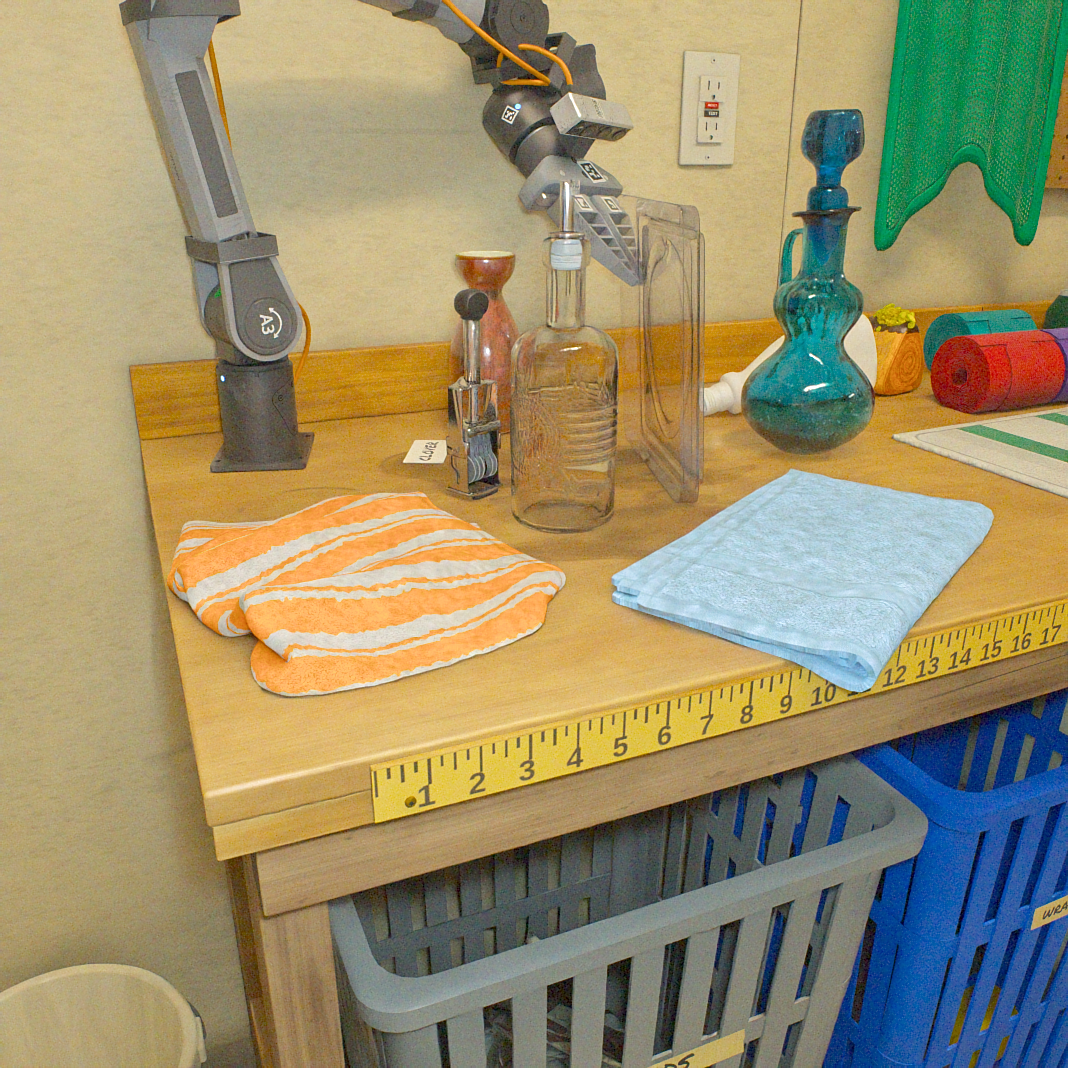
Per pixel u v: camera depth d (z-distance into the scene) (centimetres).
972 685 63.5
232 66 84.3
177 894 110.5
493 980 59.0
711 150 104.9
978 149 111.8
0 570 90.9
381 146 91.6
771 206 110.8
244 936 99.8
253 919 58.7
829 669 50.5
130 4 67.0
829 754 60.1
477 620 54.2
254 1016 100.7
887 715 61.0
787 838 87.9
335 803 43.4
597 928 62.7
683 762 55.2
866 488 72.5
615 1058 89.3
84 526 92.6
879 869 74.2
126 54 80.7
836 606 53.5
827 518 66.5
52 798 100.6
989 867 80.2
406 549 59.8
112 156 82.9
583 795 53.0
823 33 105.9
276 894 47.2
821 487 72.7
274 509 72.9
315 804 43.0
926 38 104.9
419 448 87.4
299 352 94.3
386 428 94.5
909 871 82.7
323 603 50.8
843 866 69.0
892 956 87.1
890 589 54.4
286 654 48.1
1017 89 111.8
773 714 51.8
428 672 50.1
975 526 65.8
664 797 55.5
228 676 49.6
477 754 44.8
